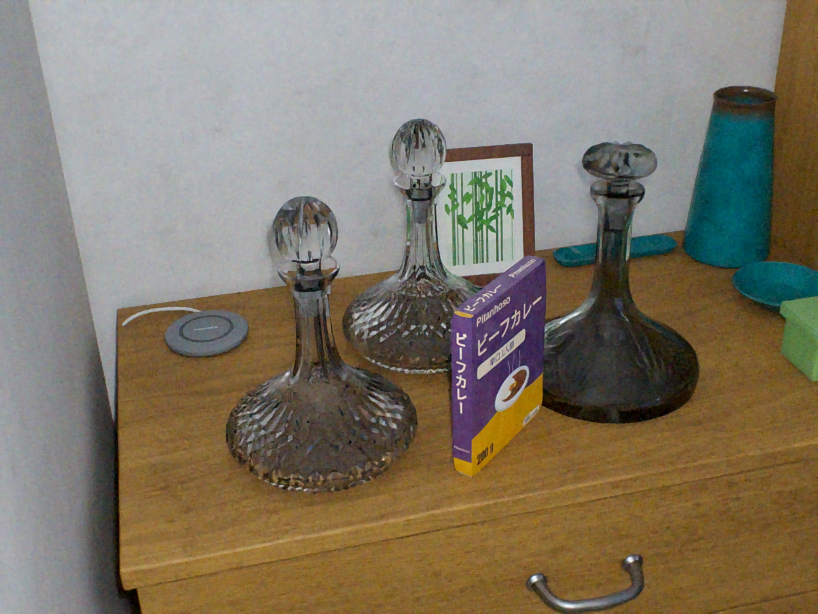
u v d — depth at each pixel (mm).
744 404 1030
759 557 1043
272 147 1206
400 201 1277
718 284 1248
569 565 984
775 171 1344
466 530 932
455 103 1235
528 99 1256
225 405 1055
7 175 770
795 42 1263
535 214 1331
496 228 1242
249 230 1246
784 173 1325
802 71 1258
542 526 952
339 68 1182
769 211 1268
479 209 1233
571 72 1253
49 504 741
